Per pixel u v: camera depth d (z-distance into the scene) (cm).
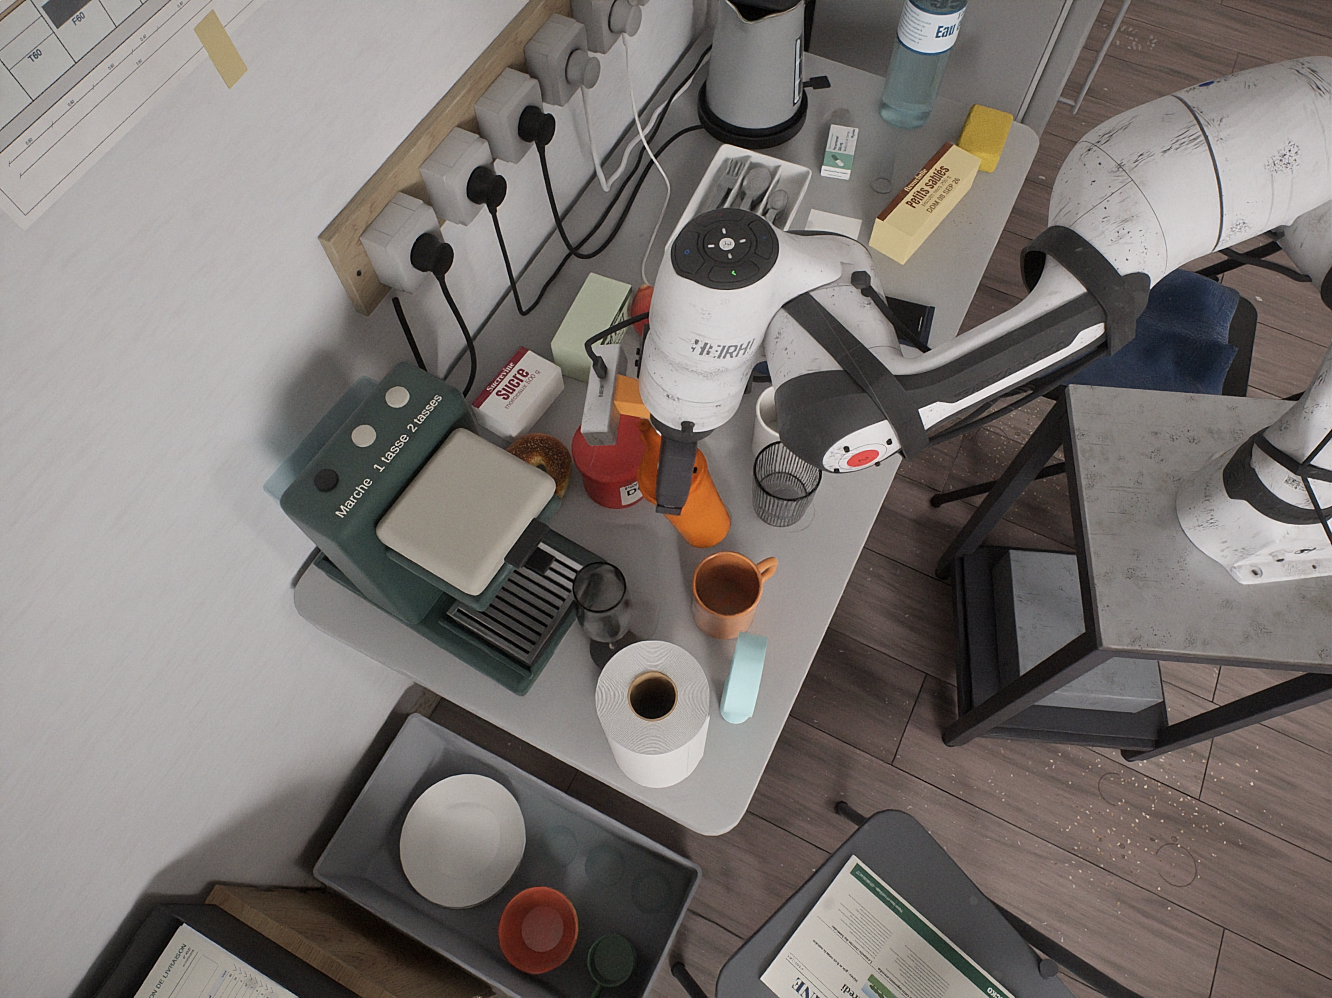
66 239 62.4
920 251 129.2
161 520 82.8
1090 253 54.7
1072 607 154.2
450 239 108.2
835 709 171.3
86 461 72.0
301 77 76.0
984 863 159.0
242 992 104.4
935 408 58.7
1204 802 163.6
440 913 154.8
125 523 78.8
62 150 59.2
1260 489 98.6
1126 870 158.4
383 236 89.3
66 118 58.6
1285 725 169.8
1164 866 158.7
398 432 81.0
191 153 69.0
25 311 61.8
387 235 89.3
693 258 56.8
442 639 99.6
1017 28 164.8
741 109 133.2
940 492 192.0
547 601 101.1
